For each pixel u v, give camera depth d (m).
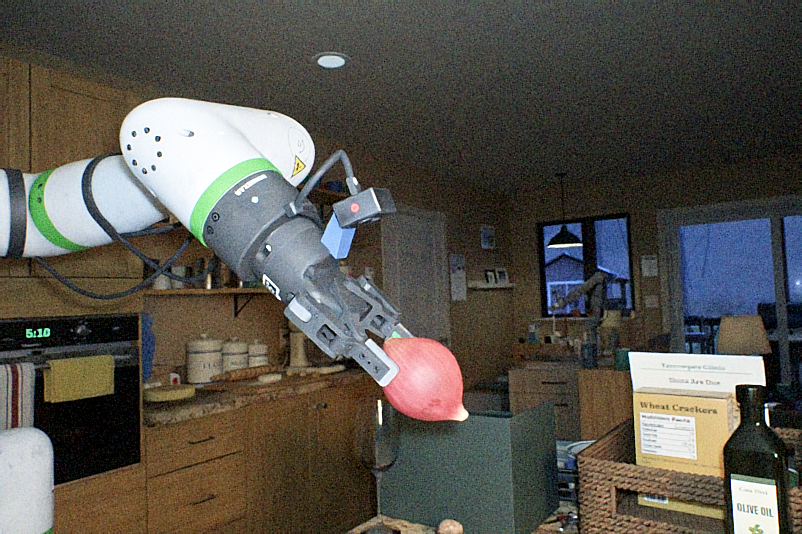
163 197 0.536
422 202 4.906
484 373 5.663
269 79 2.841
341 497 2.943
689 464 0.970
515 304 6.334
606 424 2.828
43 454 0.894
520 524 0.901
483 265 5.790
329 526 2.857
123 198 0.735
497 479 0.900
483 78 2.935
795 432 0.995
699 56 2.761
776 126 4.031
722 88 3.218
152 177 0.531
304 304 0.467
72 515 1.865
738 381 0.984
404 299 4.605
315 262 0.506
